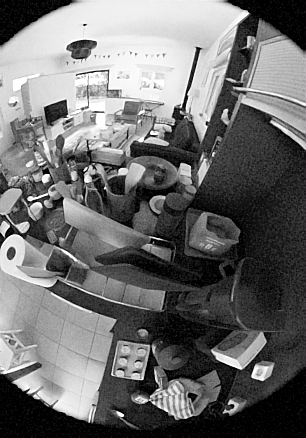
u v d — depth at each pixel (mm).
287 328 154
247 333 264
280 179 427
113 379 193
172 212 467
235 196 608
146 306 413
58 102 2358
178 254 565
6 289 779
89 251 511
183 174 792
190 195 663
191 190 660
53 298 957
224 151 451
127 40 1853
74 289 406
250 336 236
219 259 546
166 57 2656
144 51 2520
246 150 415
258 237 533
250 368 152
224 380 169
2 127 1996
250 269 209
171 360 200
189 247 588
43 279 325
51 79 1728
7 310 622
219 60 896
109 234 443
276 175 438
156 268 286
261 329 125
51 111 2306
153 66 2999
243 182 532
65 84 2306
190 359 276
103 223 390
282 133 292
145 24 890
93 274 457
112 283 449
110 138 2194
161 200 685
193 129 2174
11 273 199
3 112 1700
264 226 506
